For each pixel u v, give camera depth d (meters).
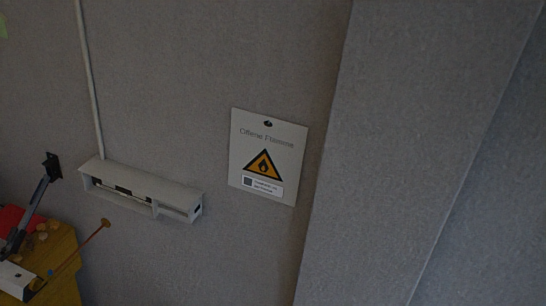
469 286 1.134
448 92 0.830
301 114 1.092
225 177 1.325
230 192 1.349
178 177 1.421
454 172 0.908
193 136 1.296
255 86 1.110
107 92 1.363
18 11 1.354
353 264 1.167
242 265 1.509
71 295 1.954
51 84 1.464
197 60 1.148
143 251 1.744
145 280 1.855
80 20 1.239
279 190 1.241
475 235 1.050
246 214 1.368
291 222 1.299
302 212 1.259
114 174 1.470
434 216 0.982
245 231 1.411
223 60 1.112
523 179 0.931
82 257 2.001
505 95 0.862
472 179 0.981
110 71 1.310
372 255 1.122
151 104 1.305
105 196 1.530
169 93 1.251
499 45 0.753
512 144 0.904
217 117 1.218
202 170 1.354
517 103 0.860
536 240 0.988
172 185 1.425
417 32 0.800
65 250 1.811
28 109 1.595
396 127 0.913
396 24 0.809
